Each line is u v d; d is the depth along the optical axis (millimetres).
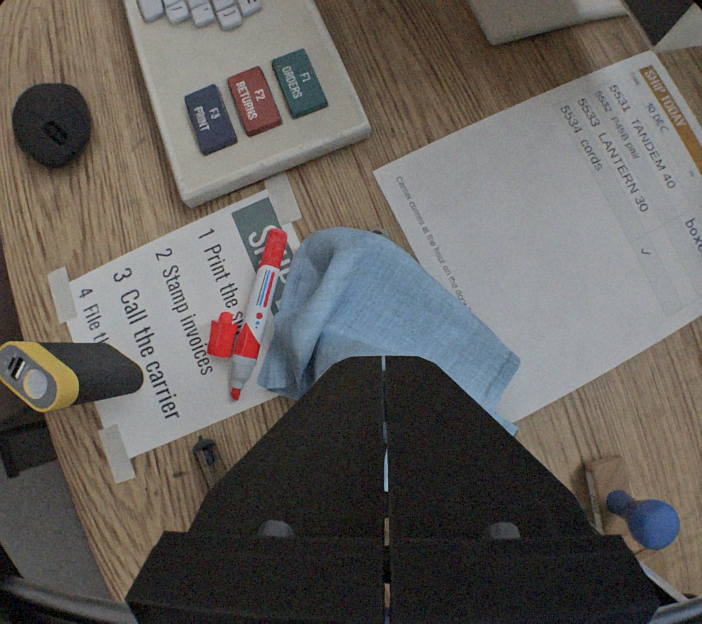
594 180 297
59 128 303
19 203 316
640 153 297
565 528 62
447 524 65
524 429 288
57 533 1037
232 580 50
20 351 211
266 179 307
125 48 322
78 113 297
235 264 304
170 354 301
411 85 308
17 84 325
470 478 75
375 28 313
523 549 53
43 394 215
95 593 1021
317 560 53
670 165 295
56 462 1050
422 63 309
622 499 253
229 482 77
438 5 313
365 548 55
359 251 261
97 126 317
